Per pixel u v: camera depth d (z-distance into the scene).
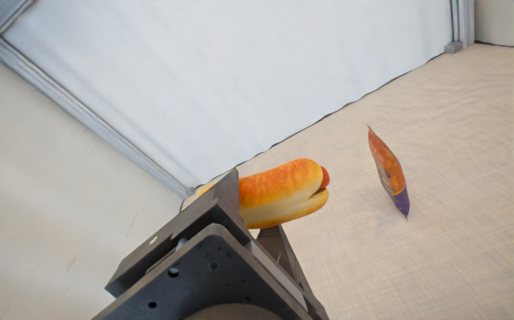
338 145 0.586
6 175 0.414
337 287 0.349
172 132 0.703
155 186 0.746
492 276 0.268
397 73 0.659
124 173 0.659
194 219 0.085
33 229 0.409
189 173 0.805
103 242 0.510
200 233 0.073
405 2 0.546
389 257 0.340
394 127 0.526
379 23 0.576
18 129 0.474
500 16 0.500
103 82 0.594
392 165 0.285
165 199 0.758
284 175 0.152
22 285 0.363
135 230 0.588
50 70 0.564
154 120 0.675
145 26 0.526
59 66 0.565
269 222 0.156
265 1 0.526
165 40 0.550
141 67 0.580
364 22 0.568
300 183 0.146
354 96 0.682
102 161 0.613
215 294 0.072
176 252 0.074
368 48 0.606
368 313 0.306
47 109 0.550
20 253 0.375
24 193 0.426
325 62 0.622
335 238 0.408
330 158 0.567
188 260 0.069
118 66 0.570
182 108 0.658
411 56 0.624
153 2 0.500
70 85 0.590
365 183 0.458
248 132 0.721
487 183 0.341
